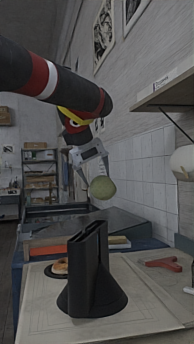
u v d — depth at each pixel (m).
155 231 1.555
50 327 0.631
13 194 6.283
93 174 3.054
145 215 1.684
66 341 0.576
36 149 6.734
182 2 1.216
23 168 7.021
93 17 2.811
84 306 0.624
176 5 1.265
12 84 0.510
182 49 1.231
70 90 0.628
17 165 7.013
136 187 1.811
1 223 6.699
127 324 0.632
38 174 6.747
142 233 1.472
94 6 2.753
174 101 1.011
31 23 4.666
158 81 0.932
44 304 0.742
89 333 0.602
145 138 1.638
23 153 7.047
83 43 3.355
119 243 1.303
